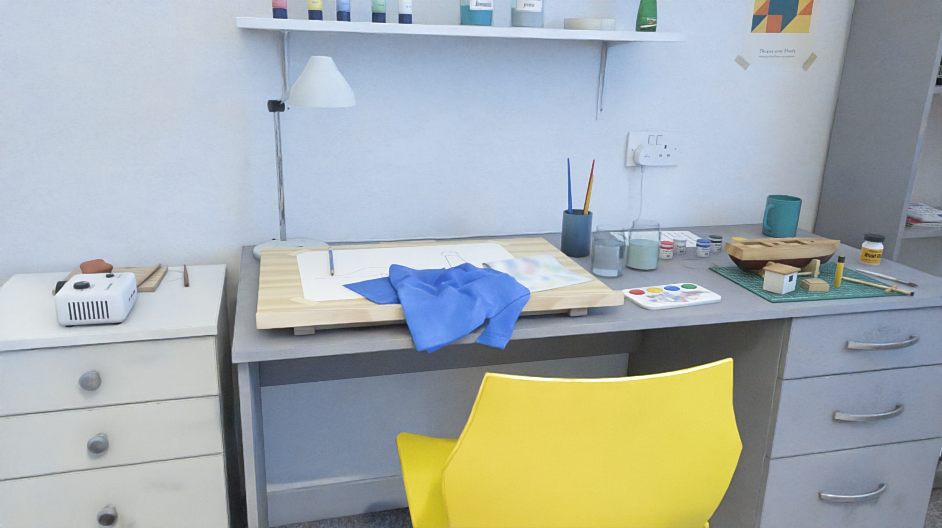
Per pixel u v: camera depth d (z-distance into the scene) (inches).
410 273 49.90
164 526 54.62
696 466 39.39
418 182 67.78
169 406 52.09
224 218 64.08
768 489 57.89
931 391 59.47
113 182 60.91
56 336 48.31
